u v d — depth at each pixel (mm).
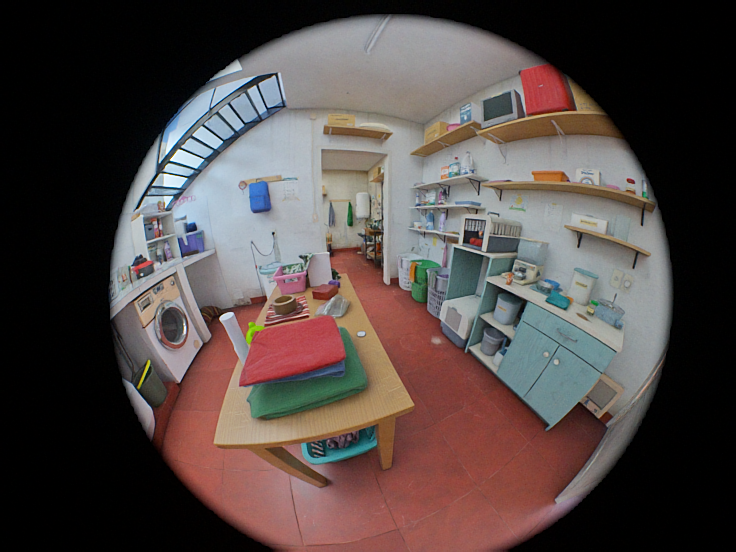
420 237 2811
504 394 1055
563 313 679
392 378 406
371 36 442
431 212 2248
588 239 754
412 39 484
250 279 2082
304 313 661
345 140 1814
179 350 933
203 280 1767
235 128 1170
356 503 499
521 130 823
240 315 1927
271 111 1246
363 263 4263
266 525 267
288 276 785
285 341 373
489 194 1457
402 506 493
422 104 1498
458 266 1595
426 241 2667
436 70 857
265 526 259
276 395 303
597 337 504
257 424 258
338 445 752
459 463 678
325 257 883
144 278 664
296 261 2261
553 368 730
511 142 1052
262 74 598
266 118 1290
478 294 1725
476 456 699
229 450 575
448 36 392
